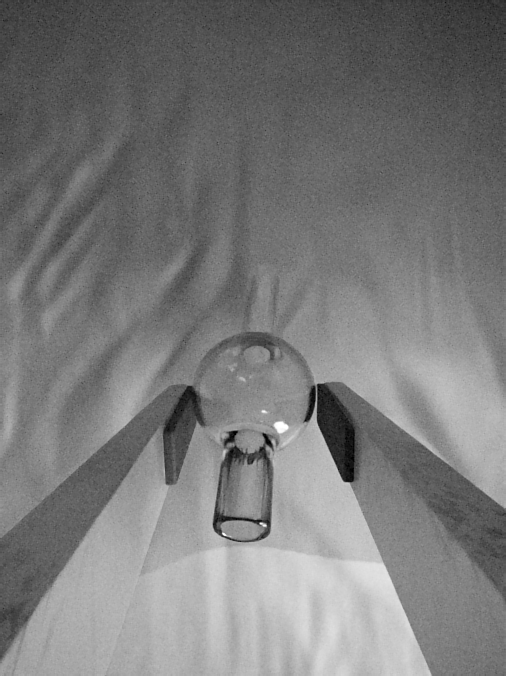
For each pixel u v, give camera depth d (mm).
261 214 269
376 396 267
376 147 270
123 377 268
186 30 272
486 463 265
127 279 269
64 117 272
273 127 270
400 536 55
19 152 272
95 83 272
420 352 267
